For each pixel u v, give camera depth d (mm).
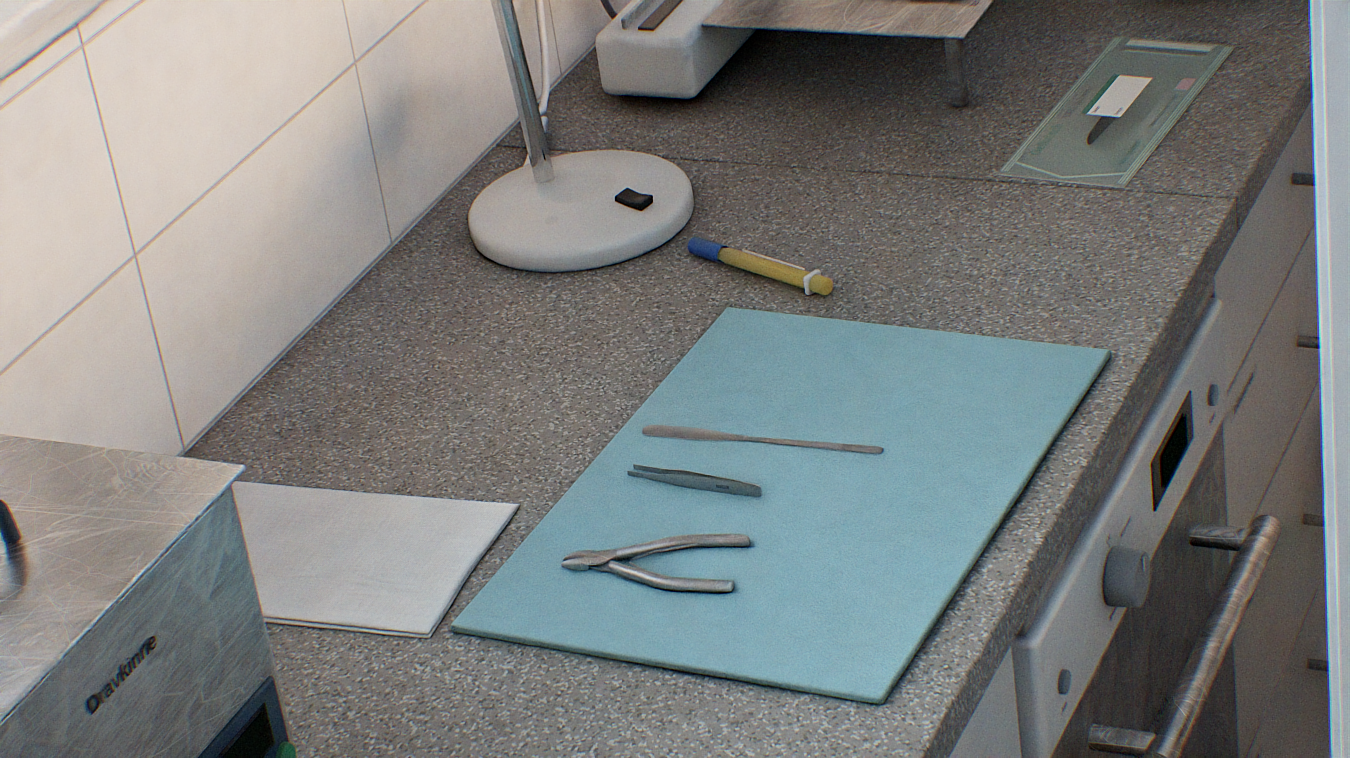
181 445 2040
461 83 2347
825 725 1680
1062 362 1978
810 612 1767
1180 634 2188
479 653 1786
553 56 2486
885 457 1905
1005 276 2102
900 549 1812
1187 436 2129
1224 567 2291
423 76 2292
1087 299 2059
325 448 2020
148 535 1527
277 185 2118
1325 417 1360
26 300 1867
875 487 1876
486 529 1898
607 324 2118
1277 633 2514
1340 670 1421
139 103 1956
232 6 2044
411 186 2292
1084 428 1915
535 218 2220
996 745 1832
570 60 2515
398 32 2251
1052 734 1900
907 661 1715
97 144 1918
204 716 1566
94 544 1526
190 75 2006
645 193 2234
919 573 1787
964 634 1738
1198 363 2142
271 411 2074
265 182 2103
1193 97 2307
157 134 1978
